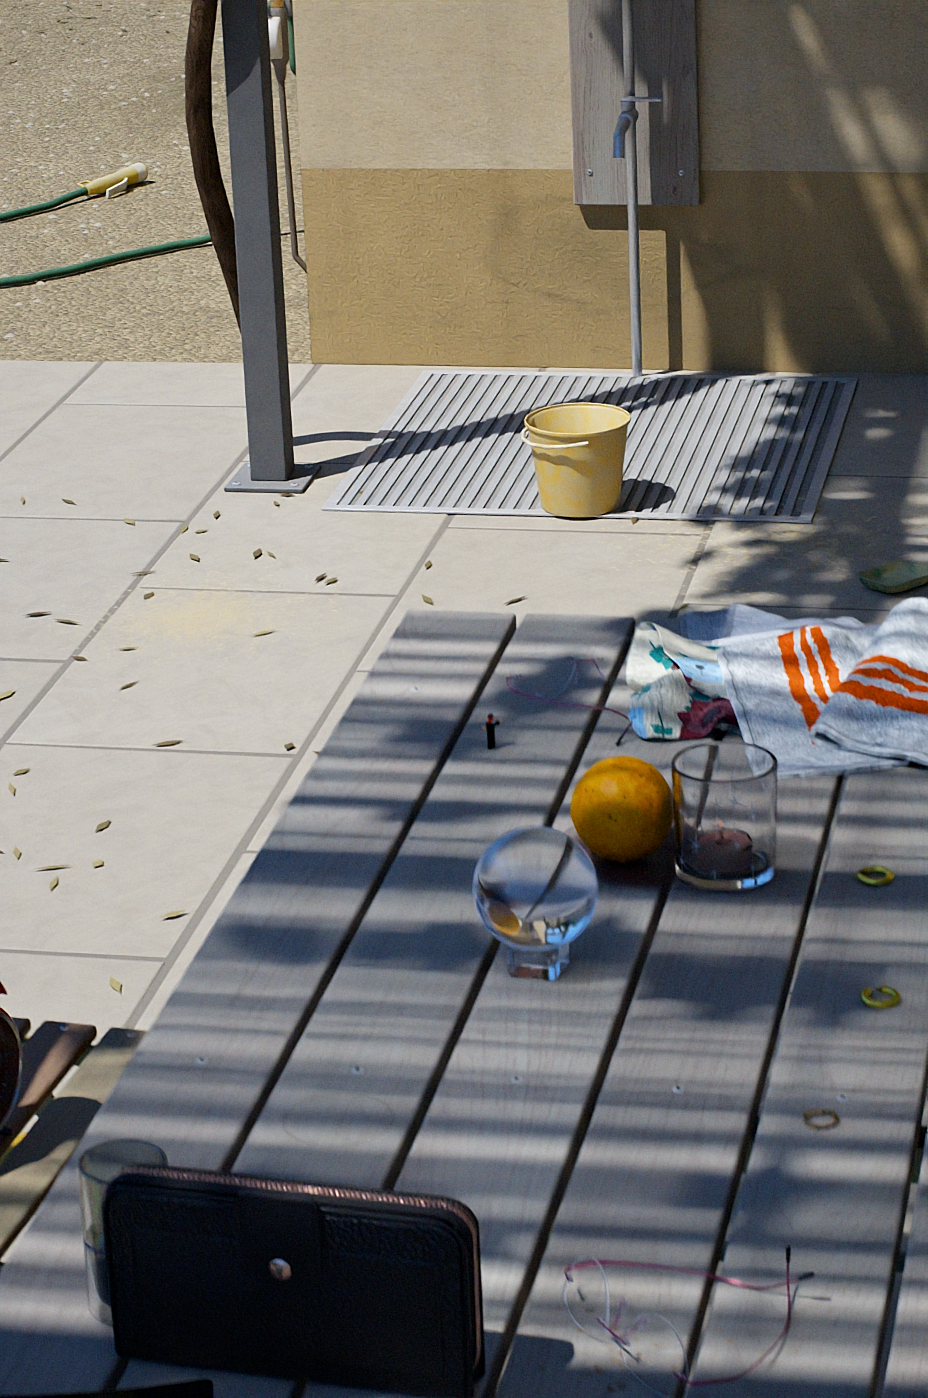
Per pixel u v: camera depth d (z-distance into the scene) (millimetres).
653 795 2328
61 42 9284
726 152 5920
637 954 2230
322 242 6126
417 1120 2048
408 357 6173
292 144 7940
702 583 5050
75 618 5024
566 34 5900
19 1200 2537
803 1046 2099
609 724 2595
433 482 5525
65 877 4172
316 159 6072
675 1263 1869
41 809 4368
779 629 2707
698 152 5911
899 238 5914
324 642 4887
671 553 5179
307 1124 2033
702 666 2619
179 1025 2160
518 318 6105
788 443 5652
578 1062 2092
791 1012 2142
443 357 6160
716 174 5937
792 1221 1905
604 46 5872
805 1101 2034
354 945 2258
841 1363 1768
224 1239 1748
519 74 5943
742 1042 2107
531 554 5198
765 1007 2150
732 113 5893
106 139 8088
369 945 2257
